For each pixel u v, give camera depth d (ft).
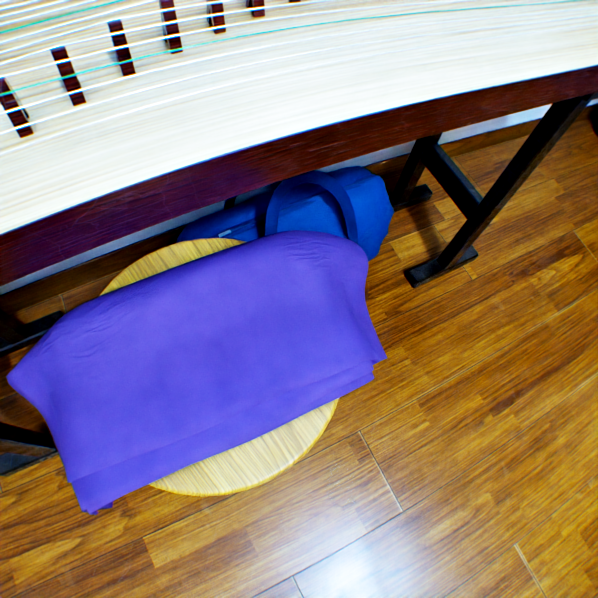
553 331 3.308
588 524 2.647
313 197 2.583
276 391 1.342
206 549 2.364
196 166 0.921
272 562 2.375
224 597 2.256
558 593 2.432
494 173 4.033
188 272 1.384
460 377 3.039
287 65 1.027
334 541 2.468
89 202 0.844
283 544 2.429
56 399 1.294
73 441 1.197
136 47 0.967
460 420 2.896
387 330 3.138
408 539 2.513
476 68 1.191
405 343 3.109
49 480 2.409
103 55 0.942
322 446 2.721
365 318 1.768
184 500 2.474
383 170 3.663
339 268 1.613
